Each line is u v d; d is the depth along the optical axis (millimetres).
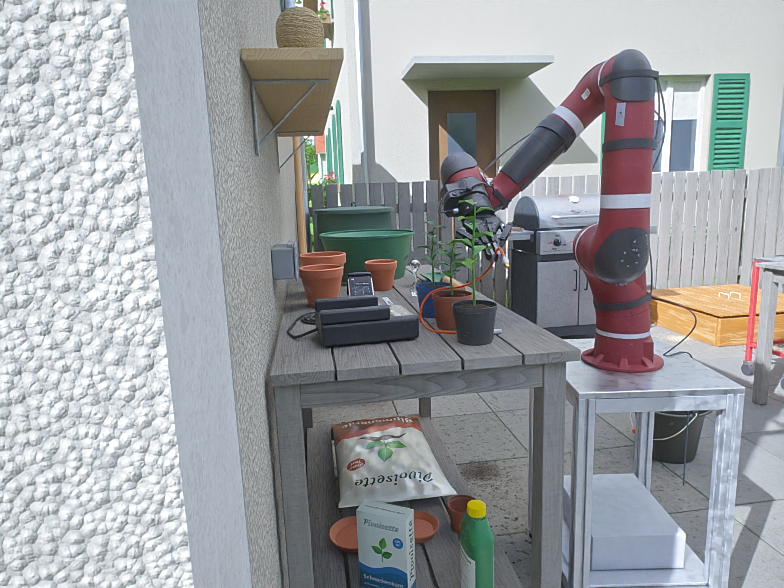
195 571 381
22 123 309
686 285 4960
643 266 1227
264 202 1204
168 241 364
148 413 348
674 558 1432
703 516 1903
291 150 4153
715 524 1341
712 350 3757
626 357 1423
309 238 4029
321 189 4341
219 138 614
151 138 339
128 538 361
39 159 313
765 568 1638
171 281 365
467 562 1183
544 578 1098
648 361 1418
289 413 960
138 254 330
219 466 492
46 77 306
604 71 1205
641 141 1161
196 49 509
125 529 359
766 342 2756
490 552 1160
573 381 1351
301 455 977
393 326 1088
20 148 311
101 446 347
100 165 318
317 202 4354
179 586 372
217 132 603
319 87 1126
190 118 461
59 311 329
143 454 352
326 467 1903
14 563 353
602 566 1438
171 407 349
